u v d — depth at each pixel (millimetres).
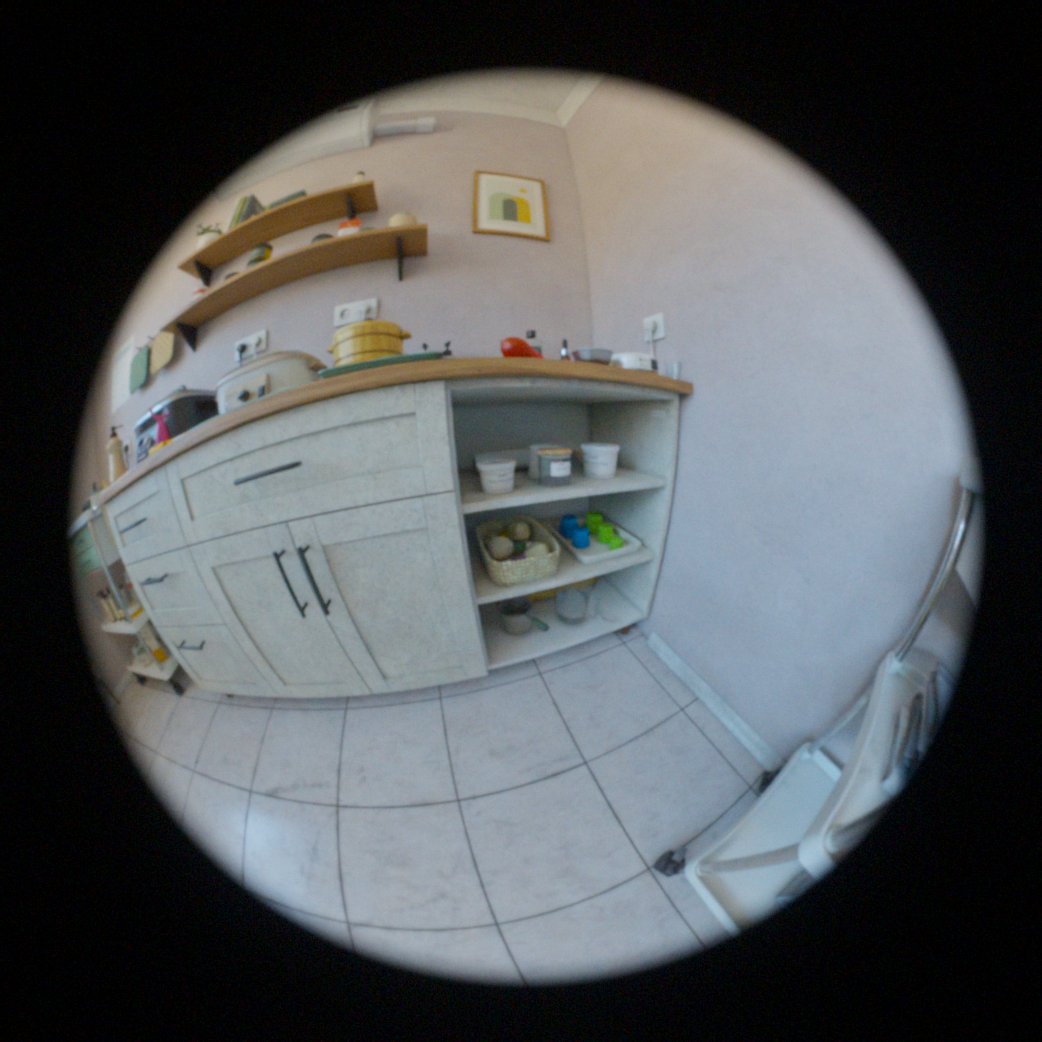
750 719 426
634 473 745
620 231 503
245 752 311
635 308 614
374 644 530
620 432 819
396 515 447
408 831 298
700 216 259
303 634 459
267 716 466
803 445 309
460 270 625
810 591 322
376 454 404
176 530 251
